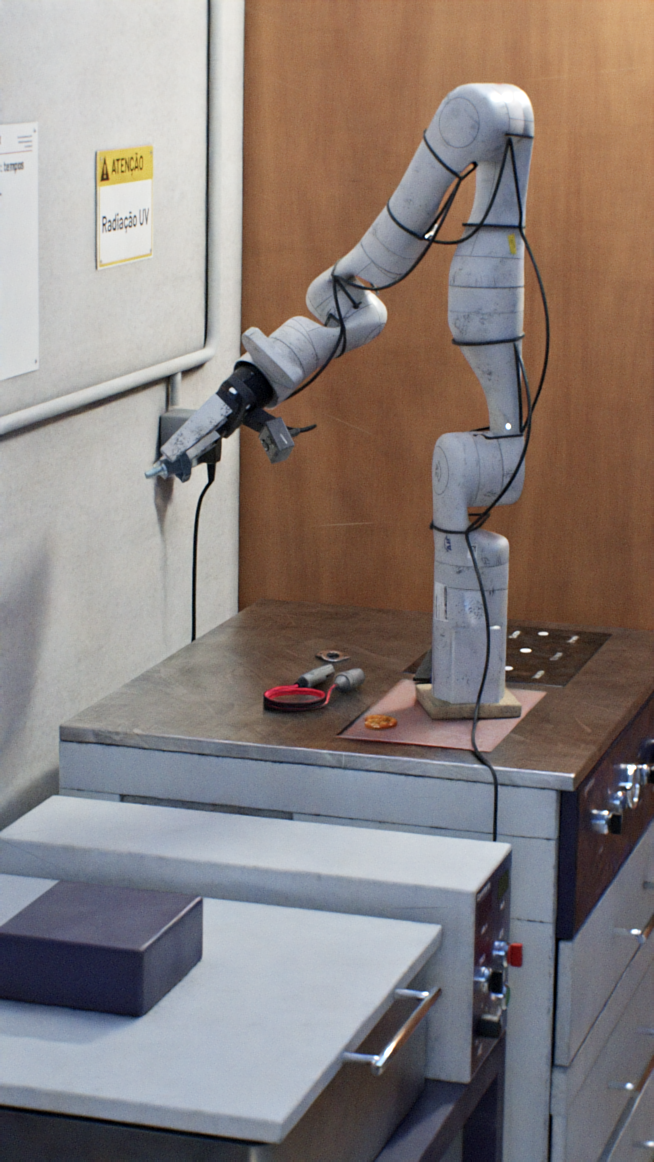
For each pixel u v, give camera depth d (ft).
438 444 11.005
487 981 9.735
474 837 10.478
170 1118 7.944
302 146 13.097
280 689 11.389
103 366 11.665
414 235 10.990
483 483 10.922
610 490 12.958
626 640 12.532
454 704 11.073
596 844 10.832
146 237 12.011
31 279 10.825
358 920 9.580
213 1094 8.031
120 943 8.635
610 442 12.914
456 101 10.675
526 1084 10.604
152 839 10.099
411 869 9.793
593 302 12.813
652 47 12.510
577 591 13.099
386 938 9.399
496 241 10.813
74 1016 8.632
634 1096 11.425
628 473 12.916
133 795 10.884
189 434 10.837
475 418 13.091
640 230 12.683
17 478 10.867
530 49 12.680
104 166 11.476
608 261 12.756
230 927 9.487
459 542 10.954
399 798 10.540
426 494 13.236
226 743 10.717
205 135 12.678
